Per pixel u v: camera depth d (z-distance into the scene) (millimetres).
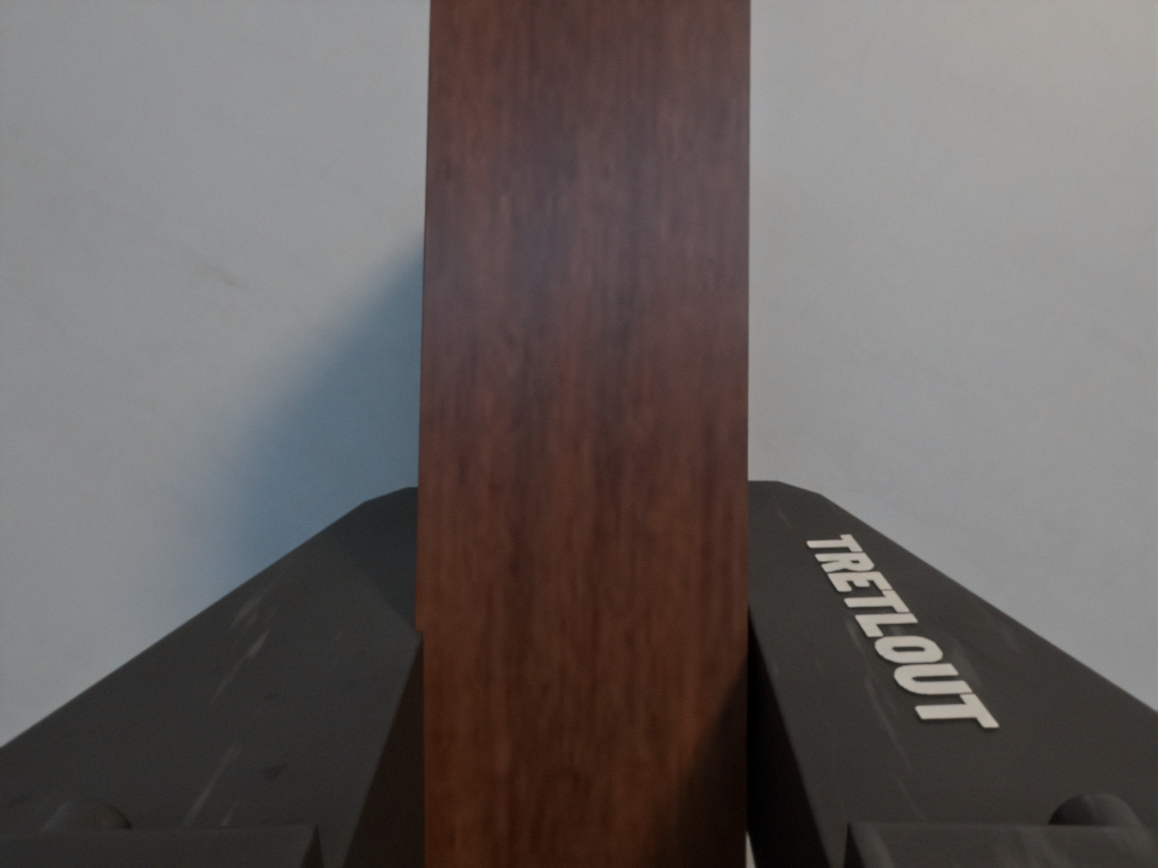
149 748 72
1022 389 153
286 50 167
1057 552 151
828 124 158
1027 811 63
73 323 167
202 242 166
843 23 159
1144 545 150
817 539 105
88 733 75
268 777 68
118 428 166
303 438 163
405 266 163
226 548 163
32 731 75
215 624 91
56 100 170
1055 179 155
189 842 54
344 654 84
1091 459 152
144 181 168
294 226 165
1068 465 152
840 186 157
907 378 155
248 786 67
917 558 100
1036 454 152
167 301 166
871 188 157
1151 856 51
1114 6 156
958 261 155
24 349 168
